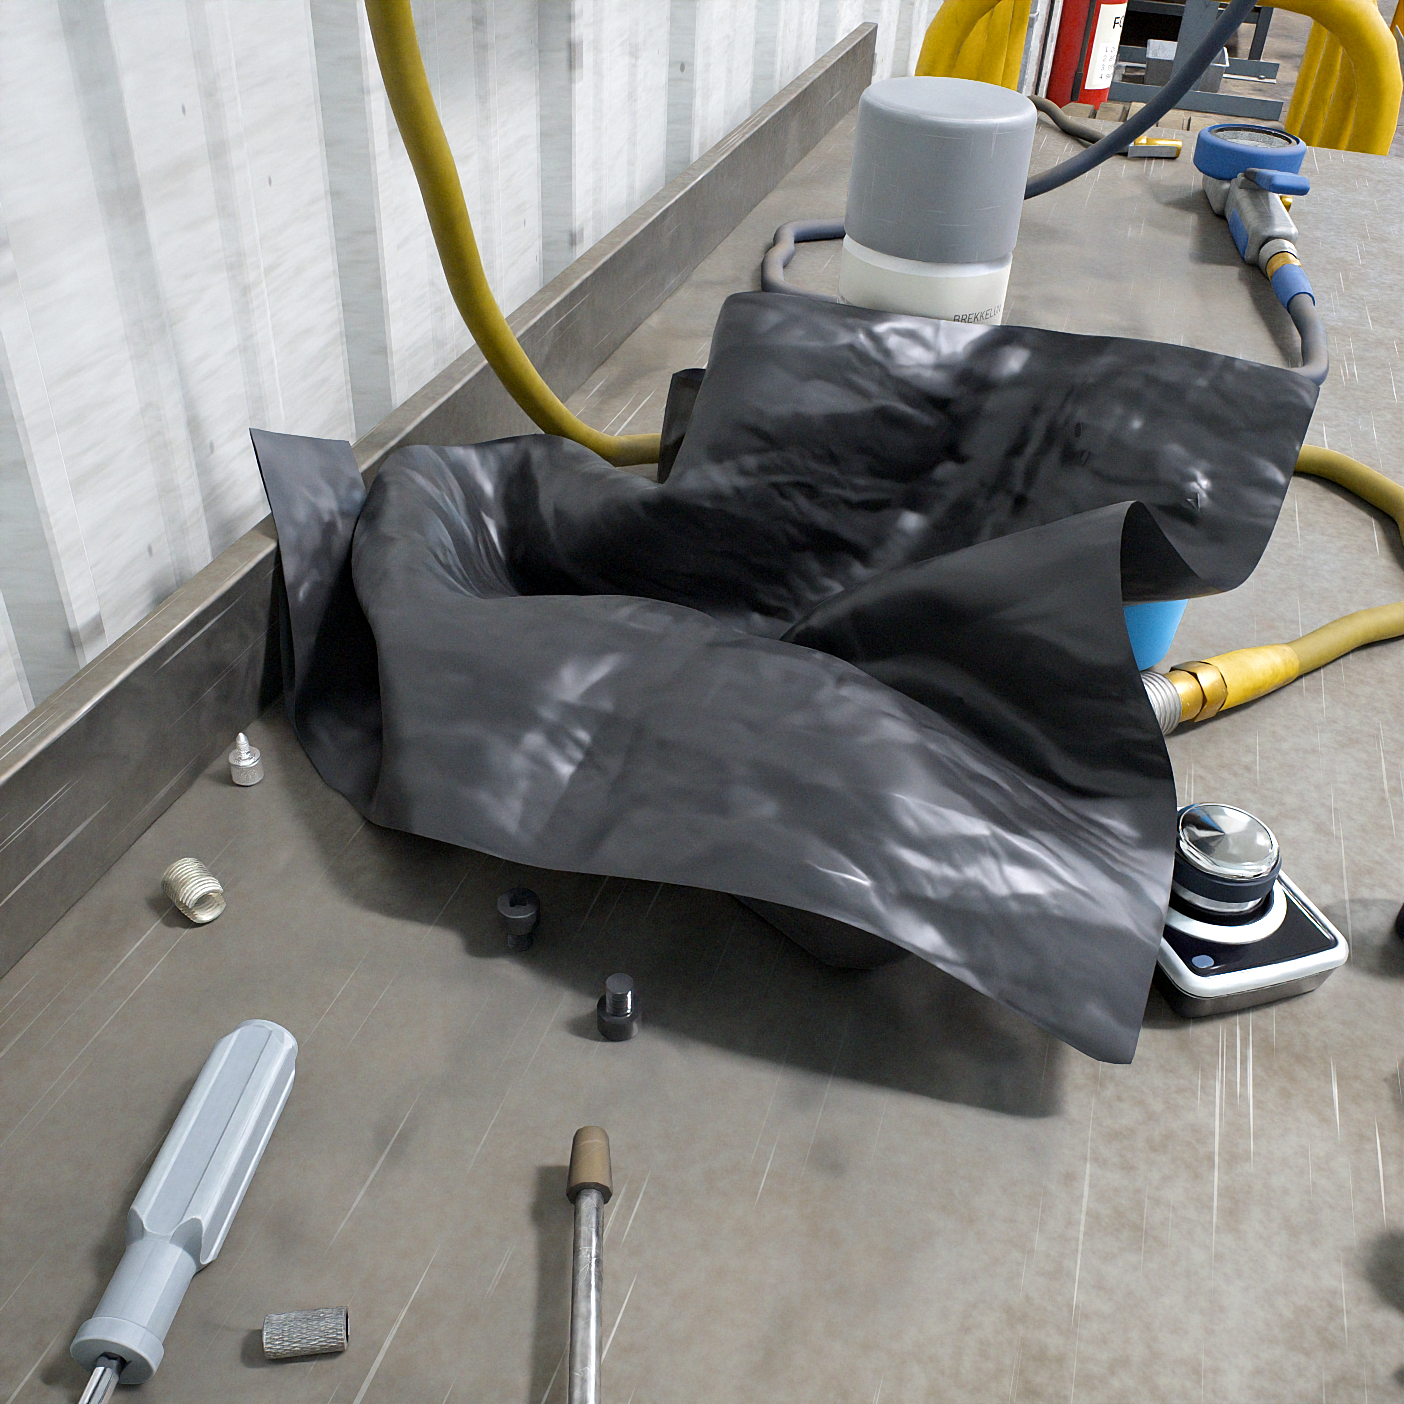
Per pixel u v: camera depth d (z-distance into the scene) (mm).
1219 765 522
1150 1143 384
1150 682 513
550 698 435
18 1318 328
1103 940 390
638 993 418
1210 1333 340
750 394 503
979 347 521
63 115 444
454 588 481
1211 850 421
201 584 476
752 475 510
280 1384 318
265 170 553
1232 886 416
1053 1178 373
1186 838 425
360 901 443
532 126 784
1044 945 381
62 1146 366
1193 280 960
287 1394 317
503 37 726
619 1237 353
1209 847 422
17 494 443
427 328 716
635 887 454
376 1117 378
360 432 666
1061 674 433
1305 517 686
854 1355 331
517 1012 410
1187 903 427
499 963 425
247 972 417
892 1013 417
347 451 544
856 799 394
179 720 467
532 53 764
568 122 792
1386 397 813
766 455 508
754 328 505
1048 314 893
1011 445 535
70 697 422
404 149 654
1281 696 561
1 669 472
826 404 508
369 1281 340
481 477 579
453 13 670
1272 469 484
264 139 548
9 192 430
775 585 552
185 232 515
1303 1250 360
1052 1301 345
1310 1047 414
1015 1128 386
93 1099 378
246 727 509
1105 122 1305
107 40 450
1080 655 426
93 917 431
